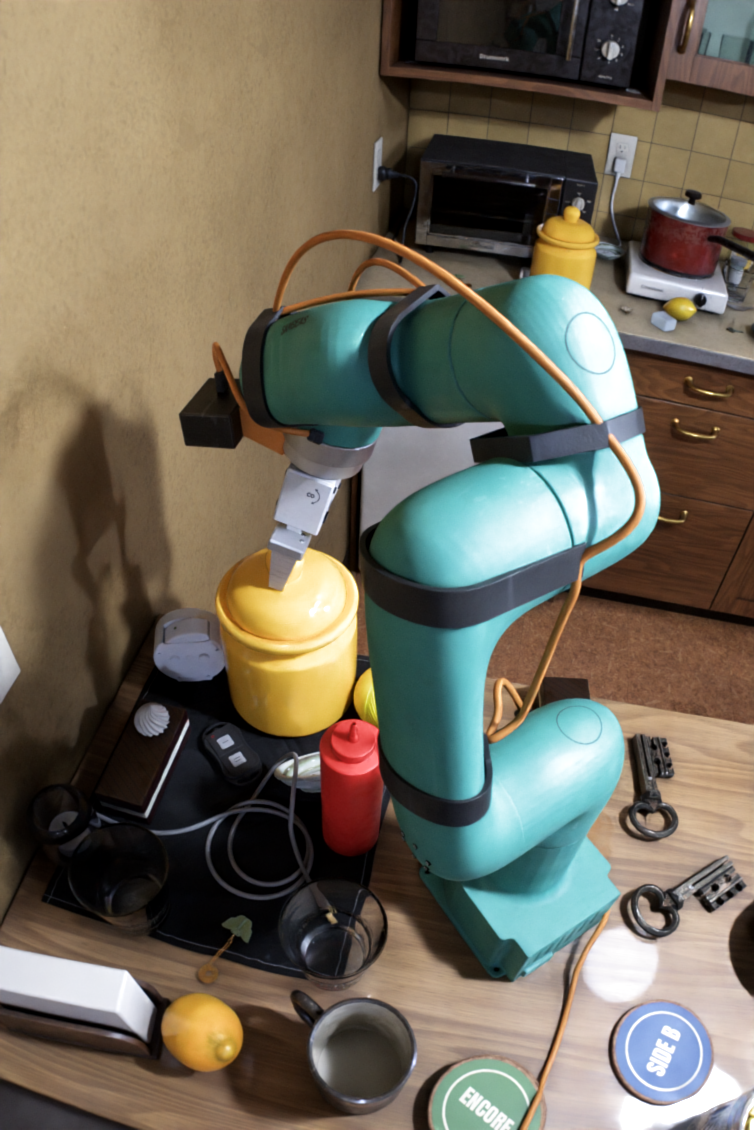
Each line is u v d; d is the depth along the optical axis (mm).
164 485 894
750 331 1645
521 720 463
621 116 1764
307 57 1035
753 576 2006
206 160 802
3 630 612
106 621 806
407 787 430
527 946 597
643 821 764
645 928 667
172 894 689
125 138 626
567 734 501
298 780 716
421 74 1459
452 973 650
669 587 2092
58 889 682
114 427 743
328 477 624
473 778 411
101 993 509
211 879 703
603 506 384
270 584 712
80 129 555
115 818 741
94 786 766
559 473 381
